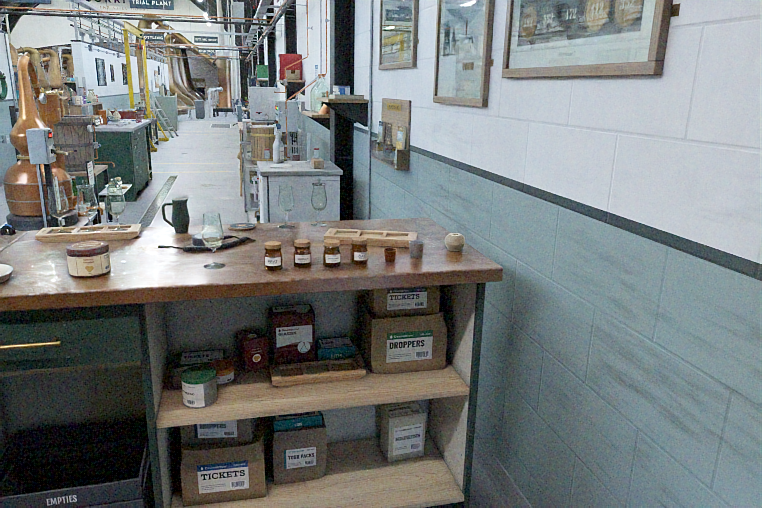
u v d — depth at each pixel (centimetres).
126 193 726.0
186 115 2667.0
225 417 168.2
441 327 193.8
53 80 3683.3
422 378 191.6
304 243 163.0
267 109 665.9
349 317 210.4
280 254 177.2
